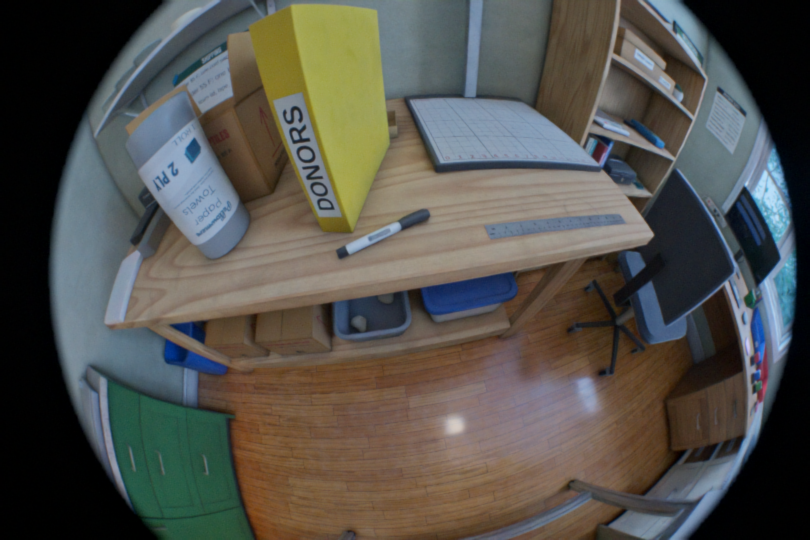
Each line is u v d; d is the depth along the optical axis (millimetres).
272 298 271
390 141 467
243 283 282
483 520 633
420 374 1049
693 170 740
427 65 575
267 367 949
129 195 451
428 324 976
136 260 302
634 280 670
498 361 1069
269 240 324
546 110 661
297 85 144
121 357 354
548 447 812
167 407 416
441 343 958
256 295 272
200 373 960
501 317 983
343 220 301
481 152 405
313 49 130
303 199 371
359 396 990
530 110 577
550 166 408
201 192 219
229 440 765
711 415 323
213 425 654
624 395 883
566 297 1237
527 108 586
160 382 605
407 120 533
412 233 320
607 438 771
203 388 912
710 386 412
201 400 866
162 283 283
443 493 733
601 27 234
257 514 539
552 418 891
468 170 401
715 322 663
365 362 1079
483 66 588
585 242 312
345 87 214
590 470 691
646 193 811
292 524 558
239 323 754
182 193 191
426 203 352
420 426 917
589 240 314
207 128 224
